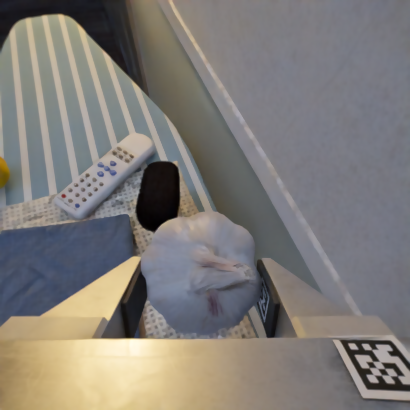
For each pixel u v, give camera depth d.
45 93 0.450
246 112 0.296
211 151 0.479
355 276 0.205
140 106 0.448
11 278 0.283
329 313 0.080
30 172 0.373
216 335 0.286
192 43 0.375
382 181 0.155
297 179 0.241
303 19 0.174
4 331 0.064
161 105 0.875
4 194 0.354
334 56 0.159
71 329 0.065
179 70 0.514
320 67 0.172
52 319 0.068
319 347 0.051
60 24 0.547
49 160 0.384
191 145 0.625
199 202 0.365
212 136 0.445
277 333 0.089
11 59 0.486
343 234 0.203
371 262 0.184
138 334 0.267
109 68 0.491
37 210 0.344
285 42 0.197
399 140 0.137
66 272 0.290
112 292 0.087
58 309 0.077
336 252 0.219
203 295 0.082
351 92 0.156
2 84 0.453
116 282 0.093
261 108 0.262
